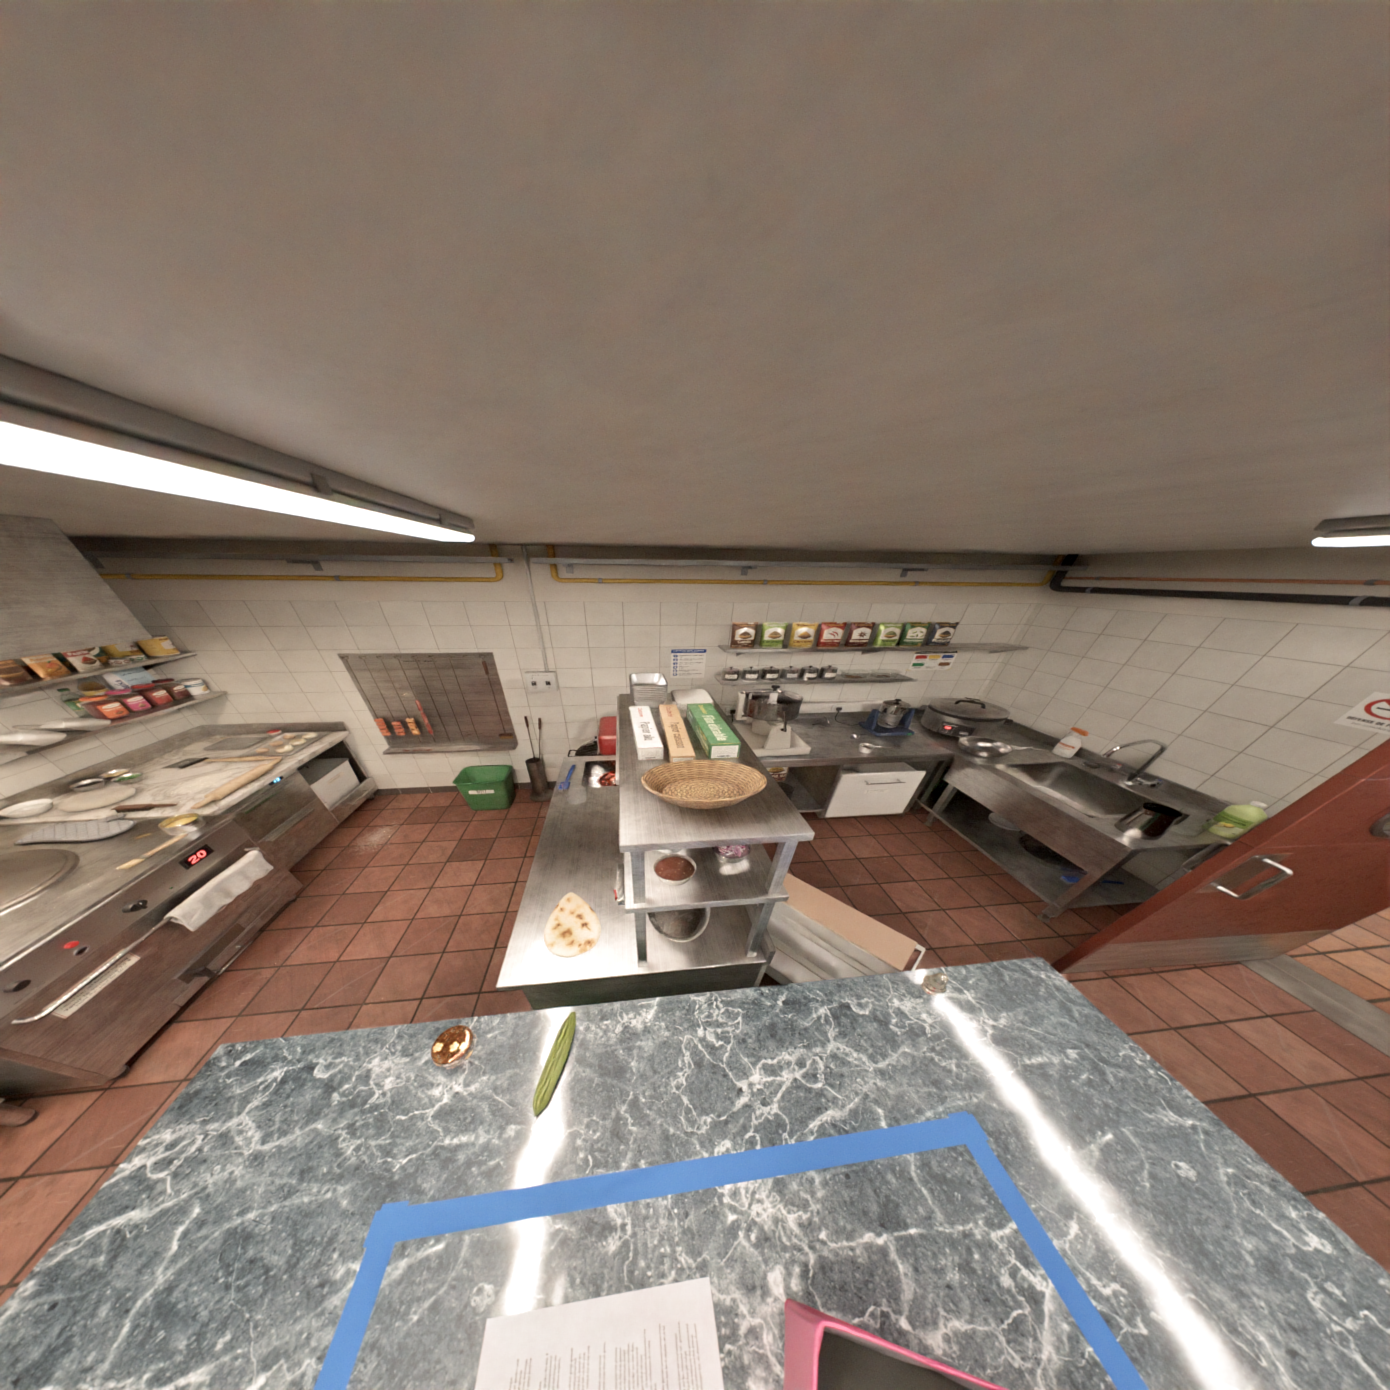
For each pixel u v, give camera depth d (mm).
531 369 245
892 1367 509
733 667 2542
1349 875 1258
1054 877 2009
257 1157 689
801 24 90
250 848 1690
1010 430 338
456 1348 522
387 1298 558
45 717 1761
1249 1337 536
